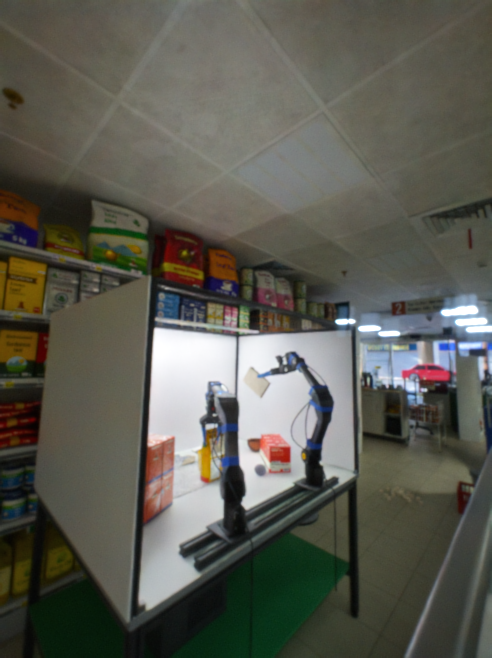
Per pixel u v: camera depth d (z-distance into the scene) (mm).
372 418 5114
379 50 973
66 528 978
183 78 1083
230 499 966
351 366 1670
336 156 1462
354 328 1661
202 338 2083
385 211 1993
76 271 1766
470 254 2726
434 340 9699
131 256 1905
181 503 1202
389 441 4912
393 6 852
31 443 1488
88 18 898
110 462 792
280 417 1978
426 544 2105
